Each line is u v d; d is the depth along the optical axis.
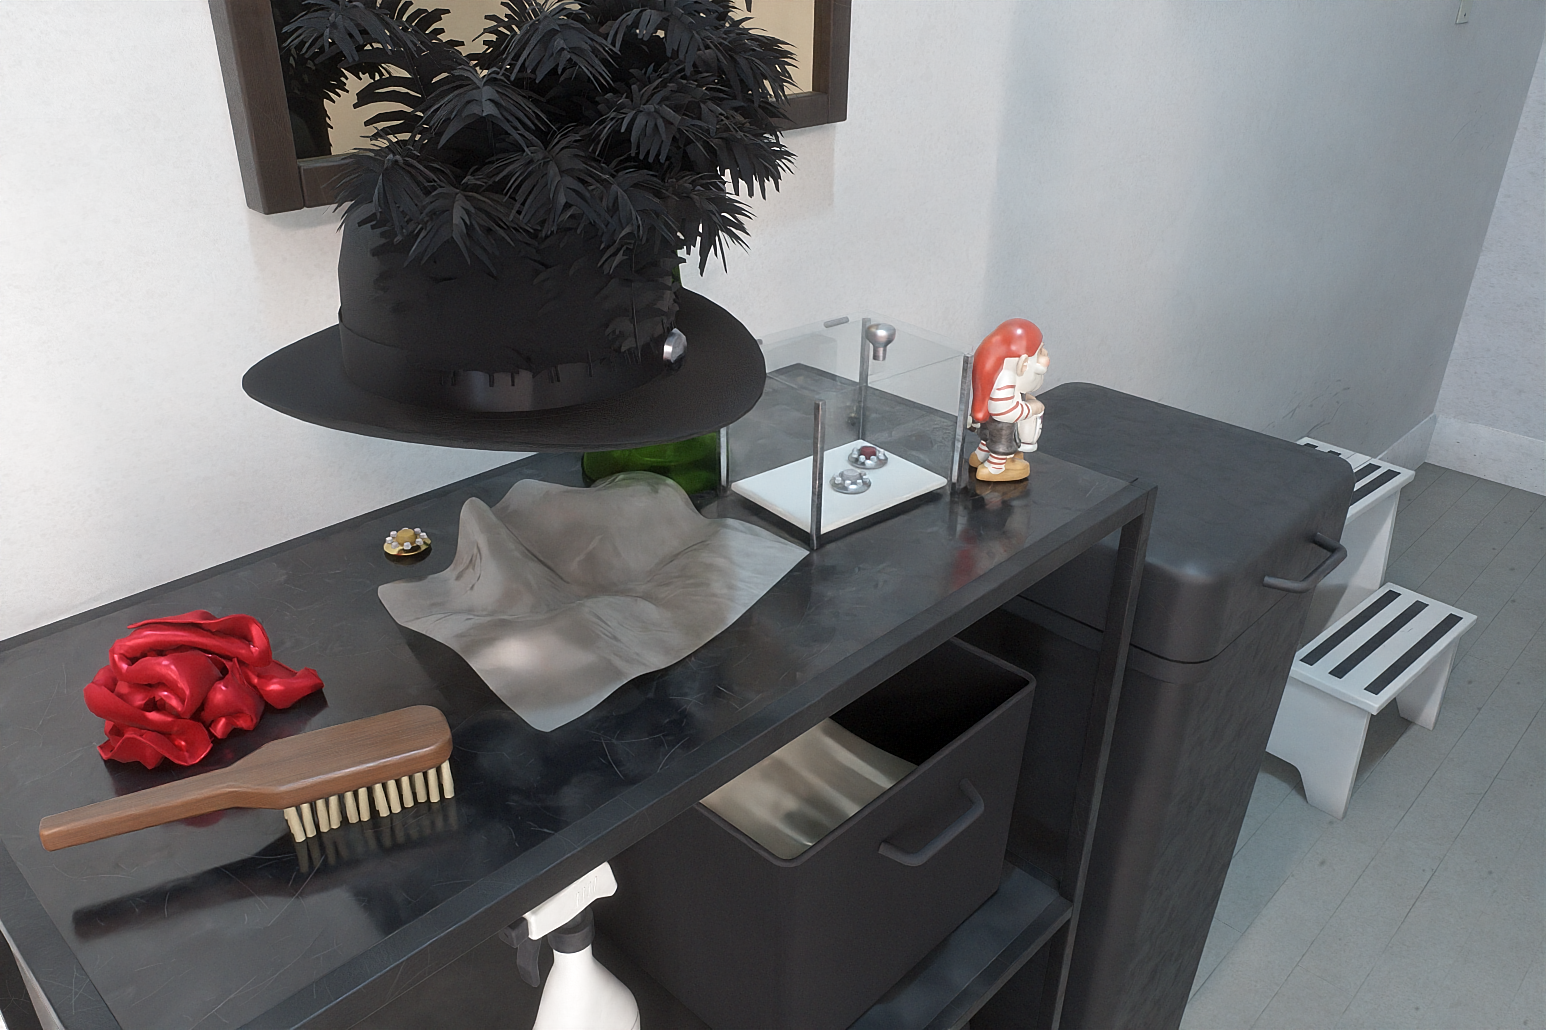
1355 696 1.921
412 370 0.611
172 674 0.615
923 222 1.307
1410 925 1.815
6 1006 0.795
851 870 0.912
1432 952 1.768
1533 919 1.829
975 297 1.432
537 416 0.618
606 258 0.601
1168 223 1.740
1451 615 2.144
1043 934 1.117
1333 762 1.998
